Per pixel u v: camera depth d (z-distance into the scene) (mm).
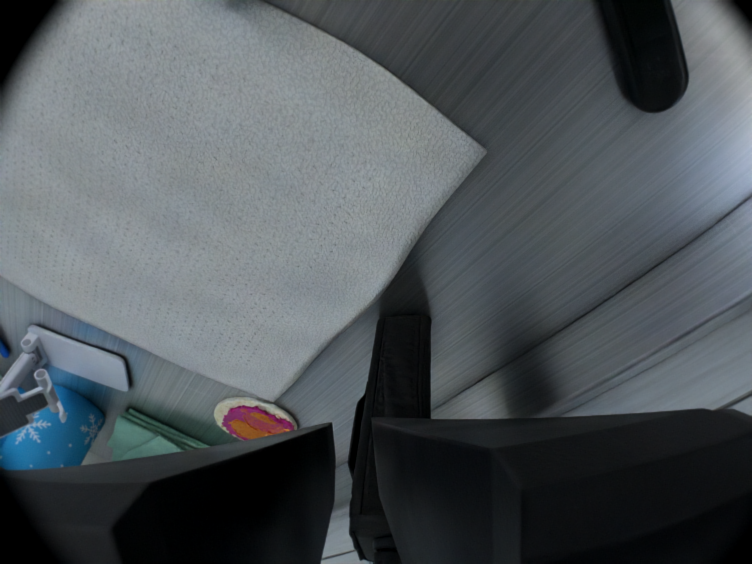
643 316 243
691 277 227
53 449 377
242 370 355
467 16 171
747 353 195
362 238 251
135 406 431
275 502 52
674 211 227
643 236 241
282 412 401
